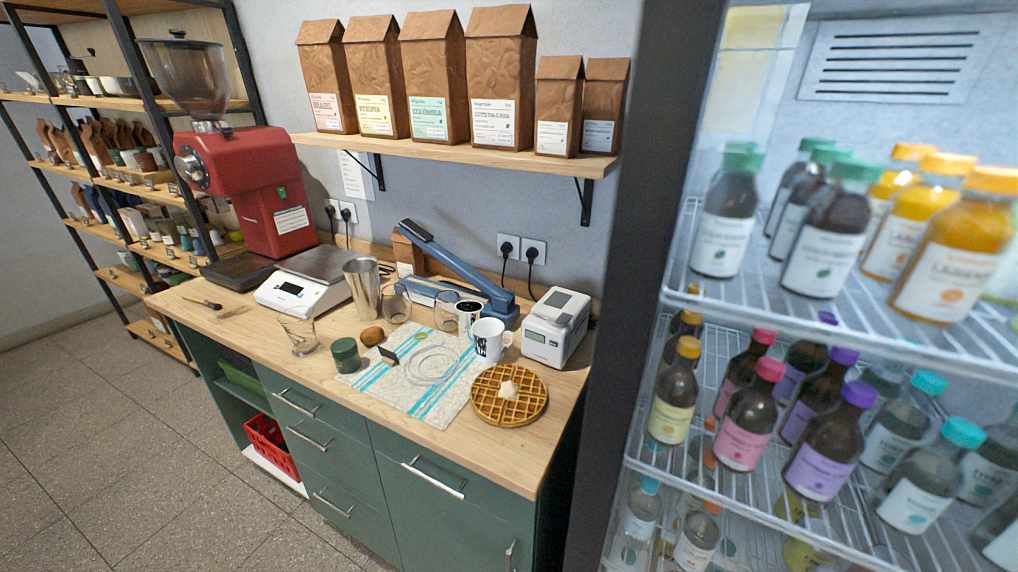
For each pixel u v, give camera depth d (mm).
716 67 676
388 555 1210
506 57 775
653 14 253
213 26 1365
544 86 747
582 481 493
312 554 1342
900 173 464
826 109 638
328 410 947
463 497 738
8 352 2298
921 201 397
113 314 2679
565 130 761
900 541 683
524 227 1133
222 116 1566
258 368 1046
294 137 1077
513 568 845
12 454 1681
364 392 839
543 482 686
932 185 411
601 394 415
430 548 1021
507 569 772
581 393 871
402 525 1044
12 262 2265
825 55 605
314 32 998
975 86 553
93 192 1915
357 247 1507
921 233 373
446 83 866
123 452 1697
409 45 870
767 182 719
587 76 785
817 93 628
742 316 397
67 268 2476
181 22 1436
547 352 902
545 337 885
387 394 833
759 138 696
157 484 1565
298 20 1195
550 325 888
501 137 855
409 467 791
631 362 379
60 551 1340
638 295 344
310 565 1312
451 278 1336
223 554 1339
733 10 571
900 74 576
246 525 1426
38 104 2227
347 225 1473
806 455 487
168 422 1847
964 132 577
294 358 943
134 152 1530
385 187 1327
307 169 1480
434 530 958
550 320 901
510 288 1230
